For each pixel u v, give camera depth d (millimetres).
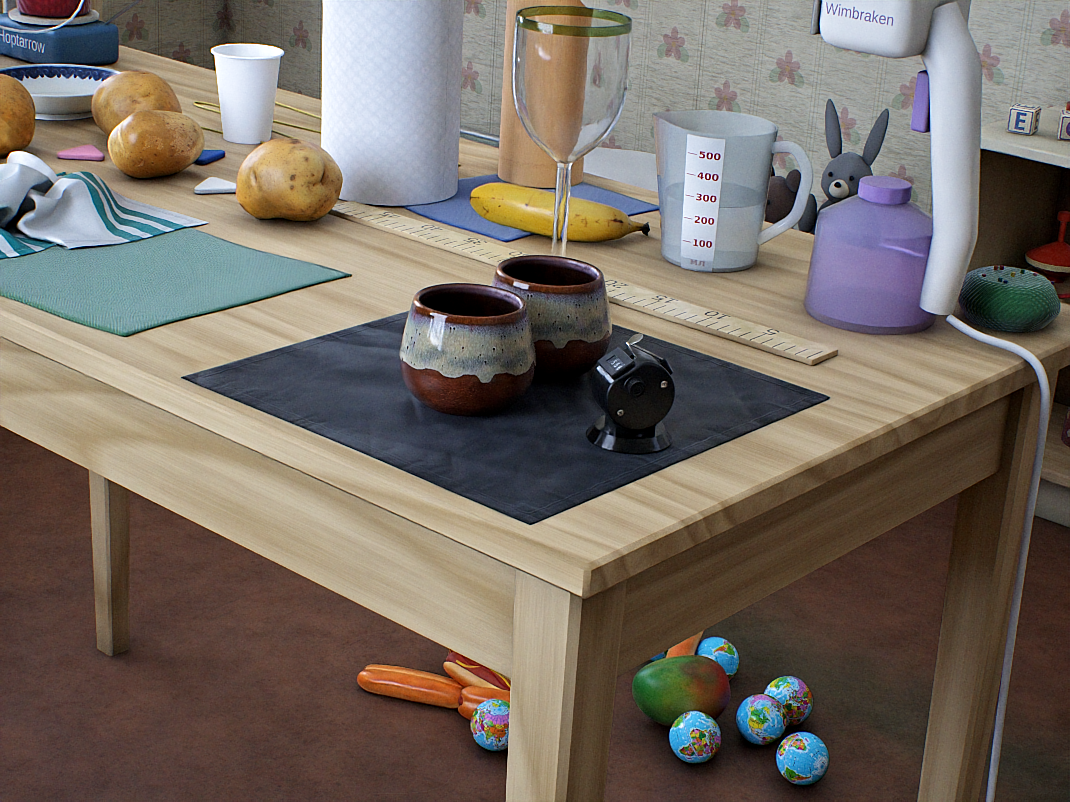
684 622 1224
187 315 1382
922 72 1398
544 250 1591
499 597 1161
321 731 2341
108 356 1300
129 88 1794
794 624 2679
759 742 2354
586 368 1298
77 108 1895
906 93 3378
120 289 1430
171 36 4435
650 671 2357
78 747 2274
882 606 2747
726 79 3627
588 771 1160
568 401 1269
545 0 1708
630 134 3813
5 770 2218
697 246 1553
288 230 1601
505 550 1082
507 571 1150
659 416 1199
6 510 2870
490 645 1176
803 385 1327
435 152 1684
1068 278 3150
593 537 1077
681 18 3663
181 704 2380
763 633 2648
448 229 1632
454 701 2398
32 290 1413
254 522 1305
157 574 2705
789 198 3012
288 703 2398
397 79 1645
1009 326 1458
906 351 1407
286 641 2546
